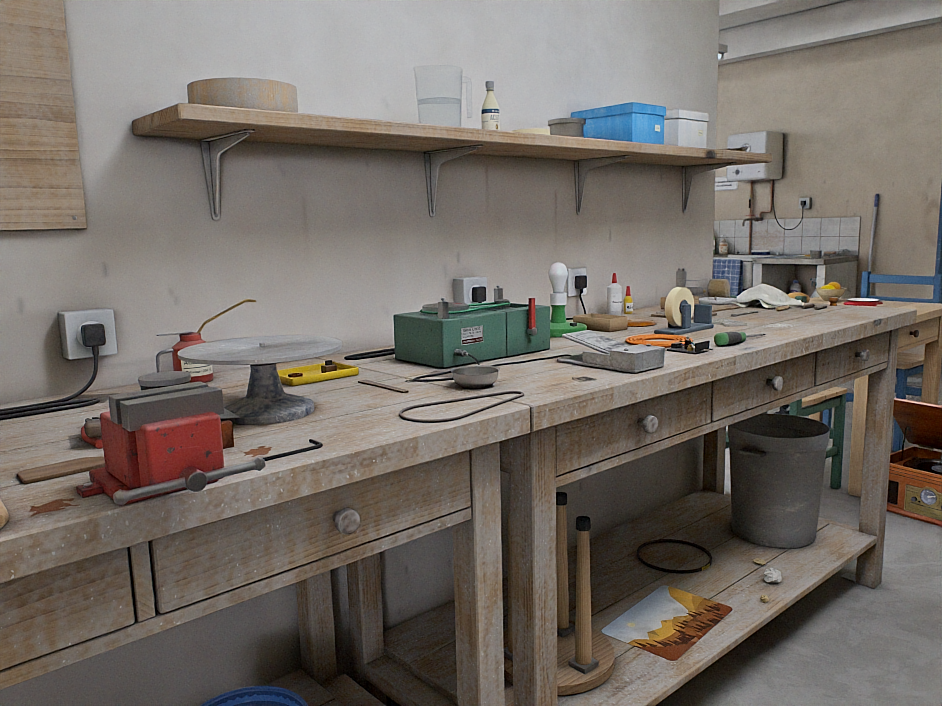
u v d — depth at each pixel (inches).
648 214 98.80
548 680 53.64
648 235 99.28
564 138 72.98
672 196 101.92
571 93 86.66
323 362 64.86
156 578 34.38
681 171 102.68
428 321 60.69
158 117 51.56
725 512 103.00
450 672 67.71
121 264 56.34
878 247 226.86
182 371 52.97
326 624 67.47
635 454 58.15
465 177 77.53
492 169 79.87
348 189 68.54
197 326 60.66
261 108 53.11
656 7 95.30
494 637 49.43
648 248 99.59
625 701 62.96
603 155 82.95
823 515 119.14
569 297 90.20
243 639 66.36
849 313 88.20
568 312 90.37
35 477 35.08
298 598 67.54
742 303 100.51
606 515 99.68
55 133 51.93
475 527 47.24
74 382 55.06
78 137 53.53
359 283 70.39
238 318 62.89
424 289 75.55
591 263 92.22
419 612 79.70
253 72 61.49
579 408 50.54
